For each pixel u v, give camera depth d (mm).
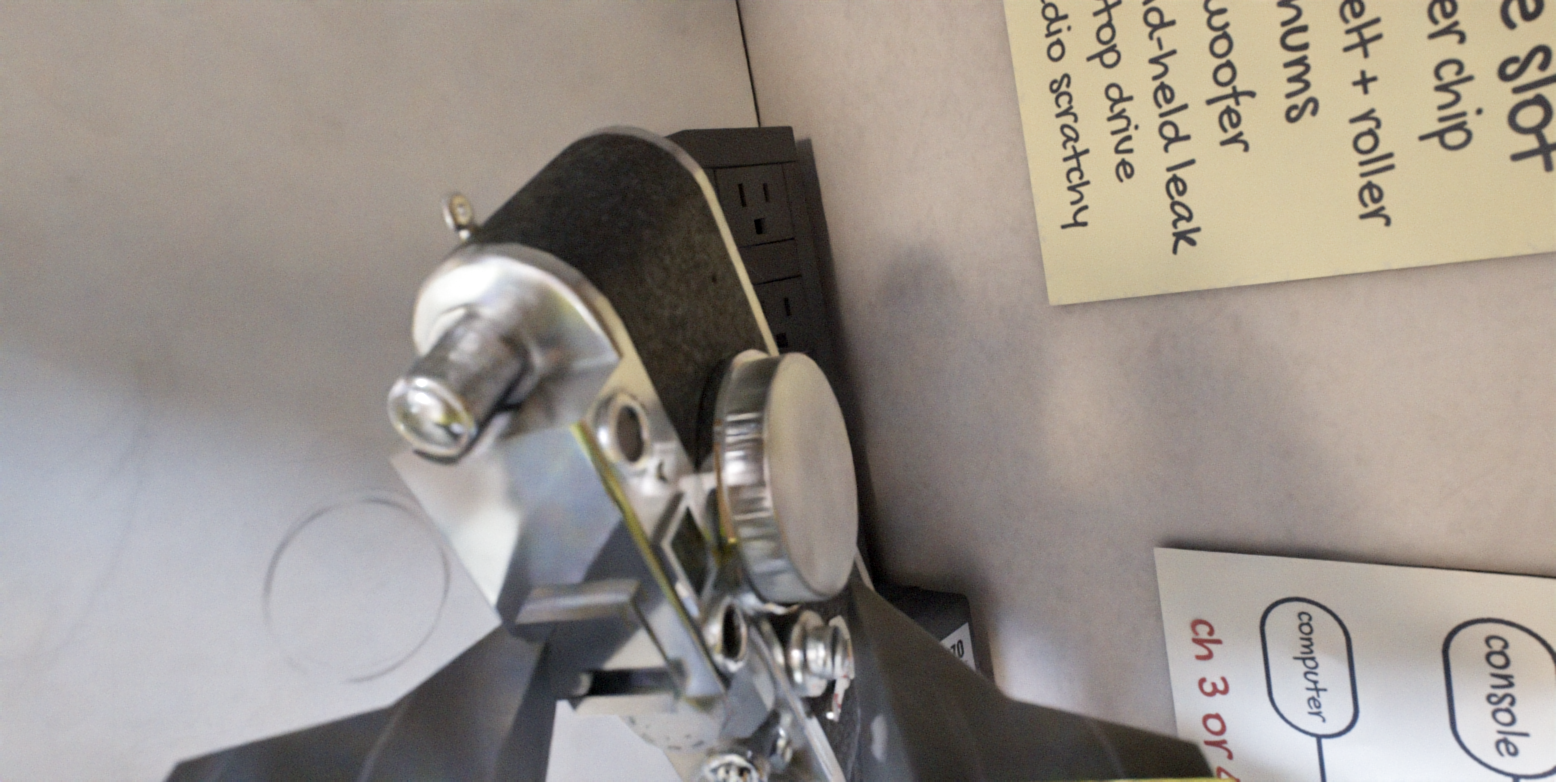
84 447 232
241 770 112
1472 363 252
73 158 233
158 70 246
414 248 293
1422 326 258
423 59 297
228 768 112
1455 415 257
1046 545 354
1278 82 264
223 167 256
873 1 354
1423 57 241
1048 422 342
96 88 237
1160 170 291
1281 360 284
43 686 224
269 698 258
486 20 313
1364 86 251
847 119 374
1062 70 306
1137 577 332
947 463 377
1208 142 280
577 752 326
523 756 129
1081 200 311
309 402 269
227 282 255
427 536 292
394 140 289
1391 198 252
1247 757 313
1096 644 348
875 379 393
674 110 369
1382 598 275
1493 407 251
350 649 274
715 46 385
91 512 232
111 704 233
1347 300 269
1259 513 298
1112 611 341
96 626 232
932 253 360
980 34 327
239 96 259
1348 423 275
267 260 263
